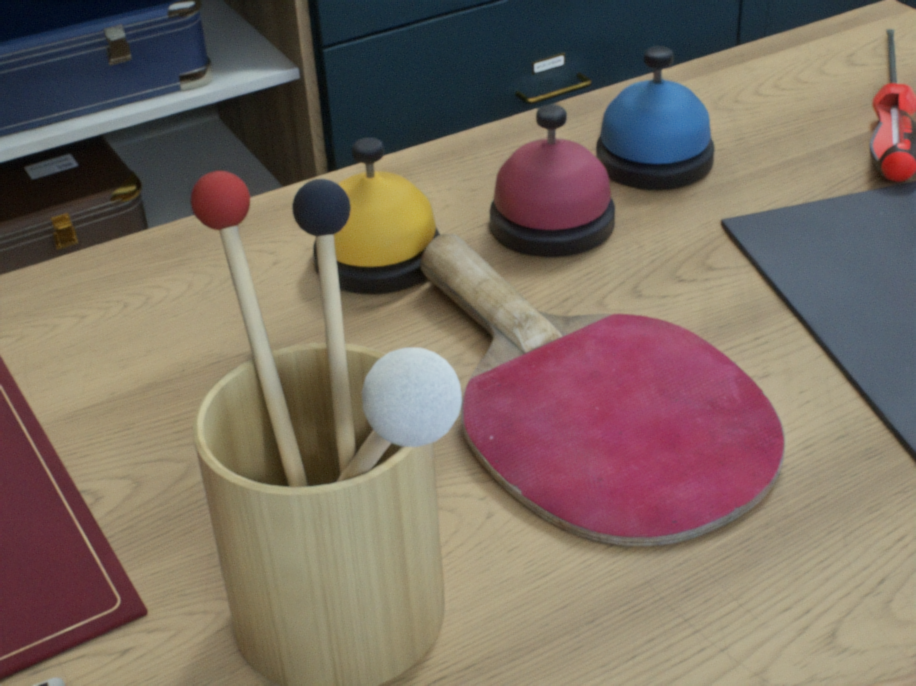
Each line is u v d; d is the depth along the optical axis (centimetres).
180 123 259.3
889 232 86.5
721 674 60.4
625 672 60.7
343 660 58.8
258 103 238.0
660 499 68.0
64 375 79.7
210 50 220.5
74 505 70.4
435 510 59.3
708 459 69.9
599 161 88.1
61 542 68.3
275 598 57.0
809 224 87.6
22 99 198.3
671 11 239.5
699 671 60.6
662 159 91.5
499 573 65.8
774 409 72.6
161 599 65.5
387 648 59.3
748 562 65.6
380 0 210.5
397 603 58.3
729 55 108.3
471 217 91.2
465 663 61.5
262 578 56.6
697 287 83.6
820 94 102.5
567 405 73.4
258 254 88.9
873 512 67.8
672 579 64.9
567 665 61.2
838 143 96.6
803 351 78.2
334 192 58.7
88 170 221.0
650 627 62.7
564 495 68.4
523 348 76.8
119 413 76.7
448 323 81.9
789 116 100.0
